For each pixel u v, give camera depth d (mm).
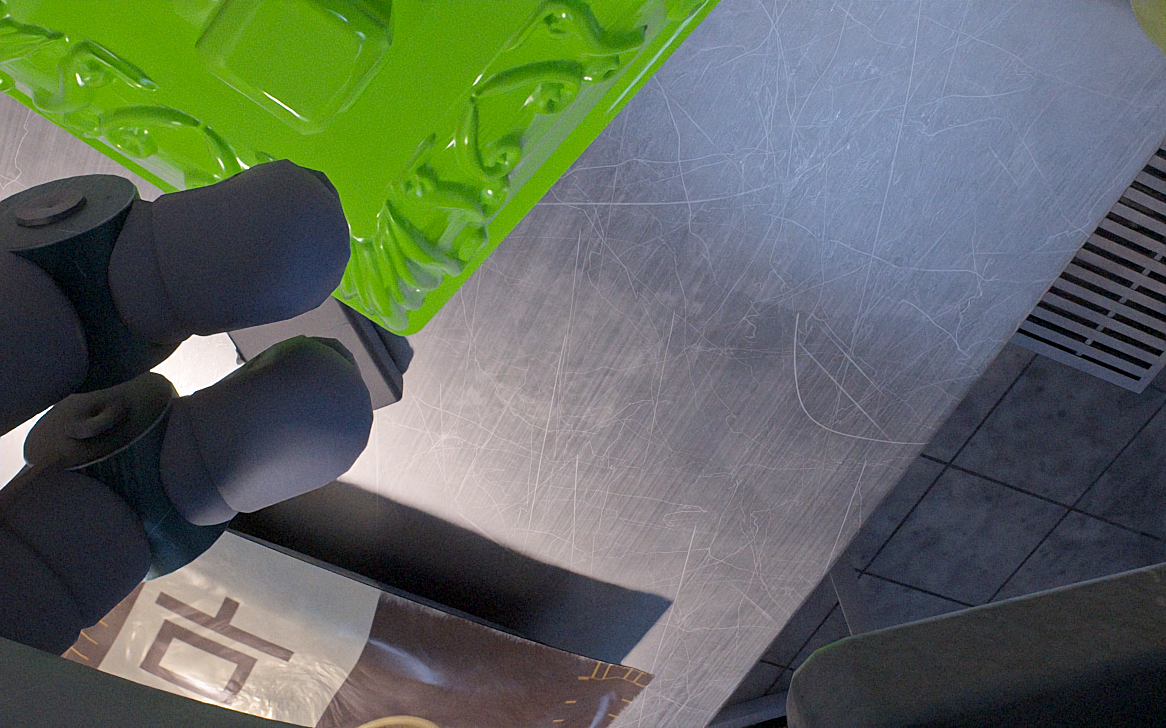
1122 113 378
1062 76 370
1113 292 1465
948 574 1708
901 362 424
